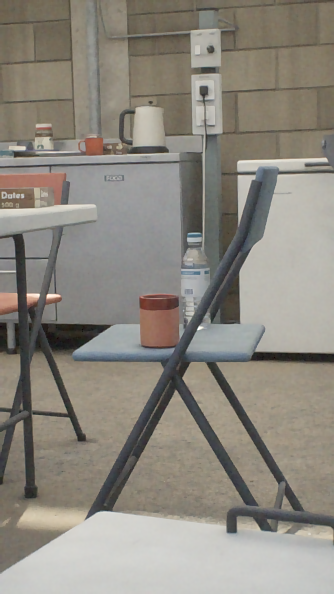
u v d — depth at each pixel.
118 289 4.647
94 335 5.346
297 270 4.415
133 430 2.089
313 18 4.998
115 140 5.151
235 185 5.213
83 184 4.628
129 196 4.575
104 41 5.307
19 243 2.607
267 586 1.168
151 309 2.105
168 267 4.566
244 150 5.176
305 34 5.019
